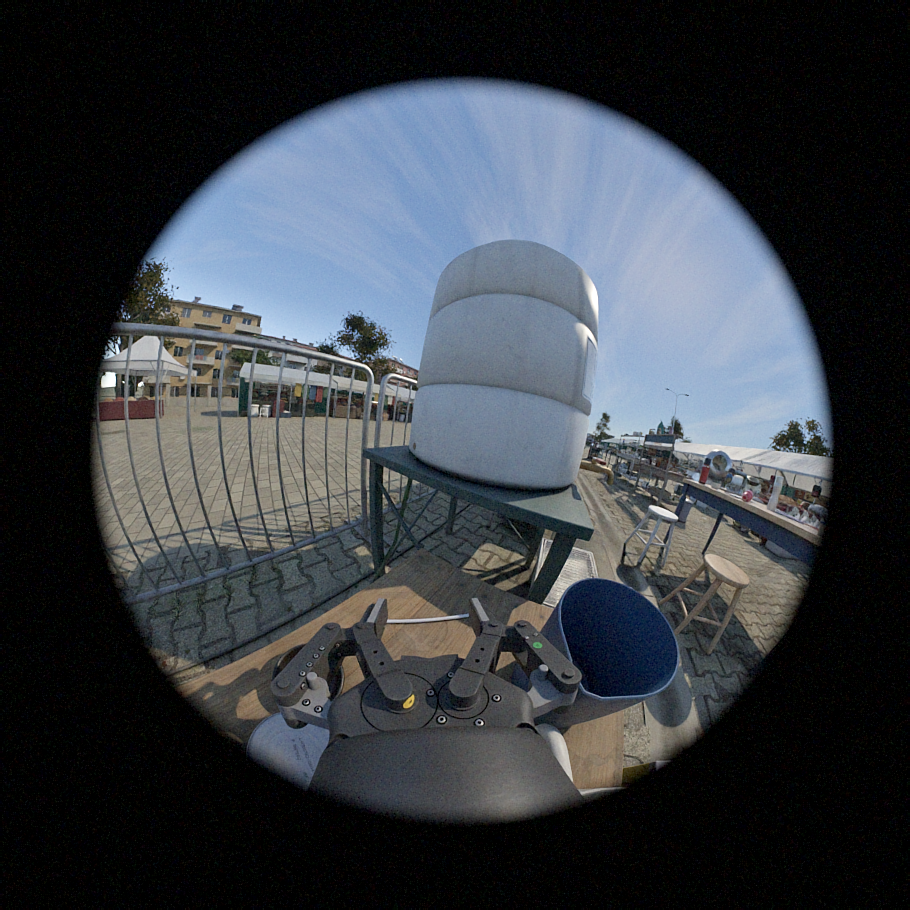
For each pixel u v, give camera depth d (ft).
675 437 6.349
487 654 0.190
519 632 0.254
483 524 4.924
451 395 1.375
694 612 0.916
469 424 1.324
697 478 8.627
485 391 1.254
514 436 1.259
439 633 0.668
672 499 6.938
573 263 1.000
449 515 4.137
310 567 2.213
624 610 0.413
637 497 9.063
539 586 1.109
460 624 0.737
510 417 1.241
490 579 2.943
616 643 0.369
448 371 1.376
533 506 1.131
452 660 0.191
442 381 1.450
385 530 3.882
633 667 0.234
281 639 0.355
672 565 2.742
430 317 1.721
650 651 0.224
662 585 2.223
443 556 3.425
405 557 3.191
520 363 1.169
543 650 0.193
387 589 0.877
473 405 1.296
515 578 3.006
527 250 0.972
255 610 1.063
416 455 1.733
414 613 0.761
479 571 3.130
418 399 1.735
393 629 0.638
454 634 0.673
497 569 3.232
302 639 0.410
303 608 1.496
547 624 0.425
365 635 0.218
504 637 0.260
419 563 1.159
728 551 2.335
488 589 1.008
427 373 1.581
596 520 5.684
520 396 1.212
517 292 1.087
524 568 3.290
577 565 2.110
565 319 1.103
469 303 1.218
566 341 1.143
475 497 1.248
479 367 1.245
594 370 1.400
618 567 3.140
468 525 4.771
